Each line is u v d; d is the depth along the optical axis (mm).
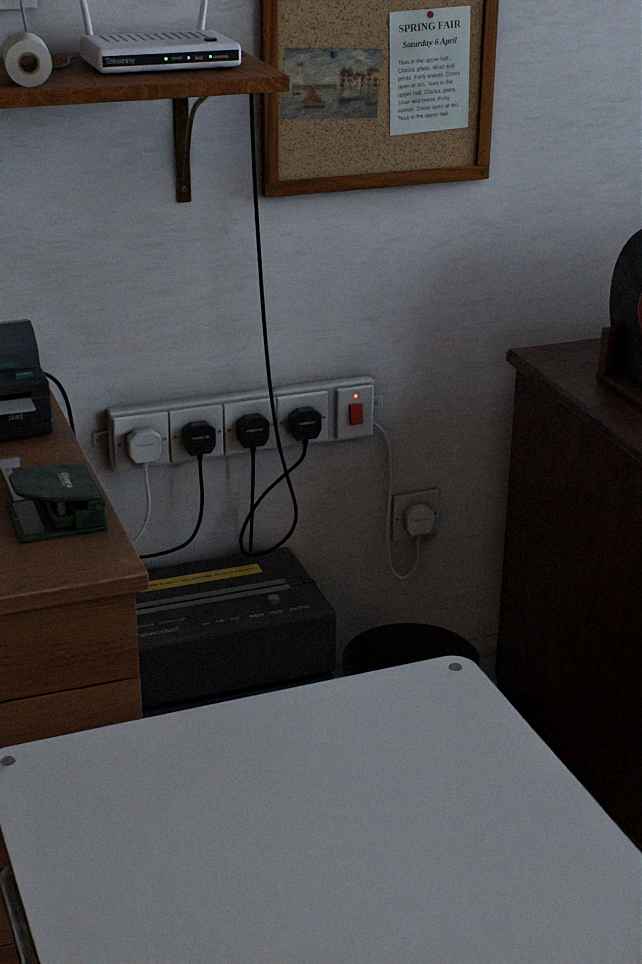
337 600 2565
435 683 1282
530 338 2482
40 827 1101
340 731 1216
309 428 2338
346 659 2472
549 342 2498
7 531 1695
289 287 2287
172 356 2266
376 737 1209
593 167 2388
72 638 1624
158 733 1211
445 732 1216
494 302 2428
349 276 2316
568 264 2448
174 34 1965
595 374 2327
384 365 2404
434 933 1004
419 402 2457
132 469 2296
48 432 1933
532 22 2247
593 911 1025
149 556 2323
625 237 2465
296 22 2109
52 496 1666
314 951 988
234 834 1096
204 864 1066
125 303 2204
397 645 2559
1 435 1912
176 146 2129
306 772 1165
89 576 1602
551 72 2293
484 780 1158
